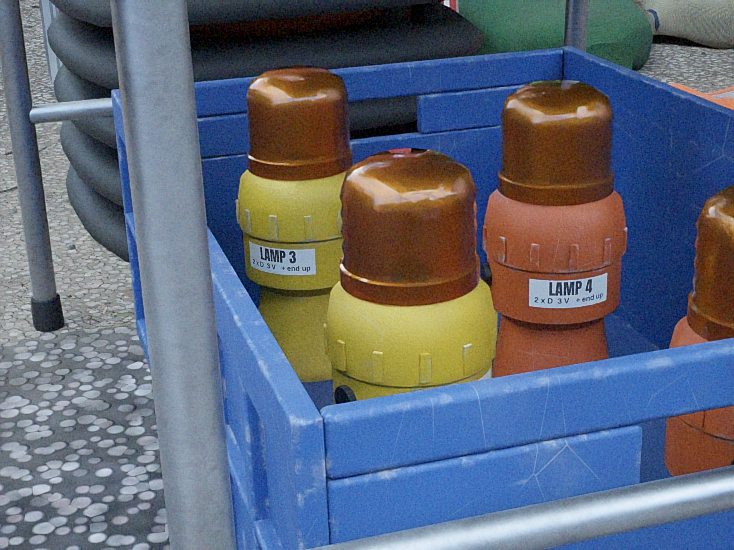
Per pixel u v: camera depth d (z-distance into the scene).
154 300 0.366
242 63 1.193
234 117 1.020
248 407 0.561
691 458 0.646
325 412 0.466
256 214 0.921
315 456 0.465
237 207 0.949
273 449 0.549
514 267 0.853
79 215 1.380
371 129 1.371
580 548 0.518
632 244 1.015
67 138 1.414
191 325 0.368
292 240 0.916
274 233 0.916
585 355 0.880
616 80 1.003
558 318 0.856
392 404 0.470
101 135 1.234
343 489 0.474
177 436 0.378
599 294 0.858
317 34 1.265
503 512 0.433
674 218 0.945
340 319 0.701
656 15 2.190
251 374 0.529
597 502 0.438
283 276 0.931
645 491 0.443
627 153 1.002
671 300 0.966
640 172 0.986
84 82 1.367
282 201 0.909
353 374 0.701
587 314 0.859
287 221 0.911
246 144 1.030
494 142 1.096
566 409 0.492
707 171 0.891
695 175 0.908
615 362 0.497
